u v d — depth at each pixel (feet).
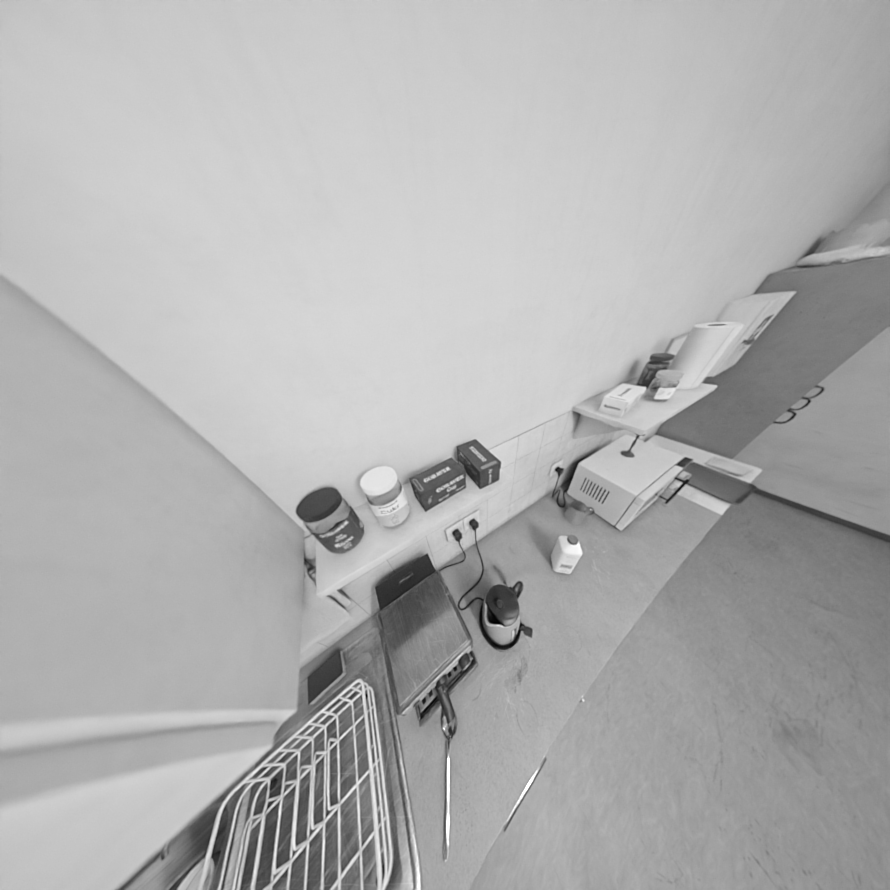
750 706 3.990
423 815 1.808
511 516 3.697
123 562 0.616
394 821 1.802
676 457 3.508
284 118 0.807
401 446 1.715
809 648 4.523
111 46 0.665
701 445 5.627
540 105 1.168
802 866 3.172
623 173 1.601
